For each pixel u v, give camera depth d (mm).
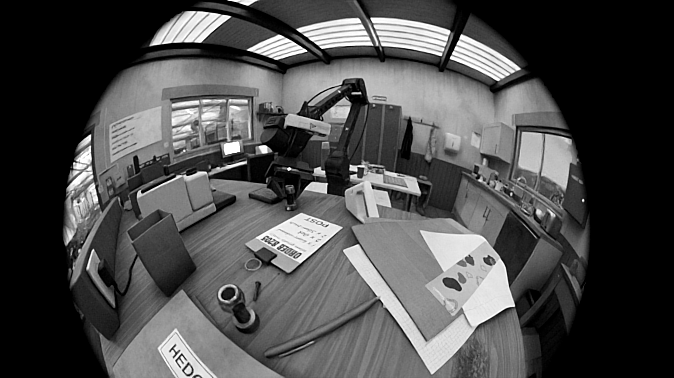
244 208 387
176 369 66
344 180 635
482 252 240
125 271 147
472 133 1827
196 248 244
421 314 151
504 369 54
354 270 226
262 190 463
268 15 569
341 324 151
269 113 2782
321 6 511
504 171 1412
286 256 237
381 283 201
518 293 669
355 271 224
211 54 973
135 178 329
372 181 1356
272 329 146
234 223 323
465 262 220
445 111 1900
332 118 2935
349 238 291
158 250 132
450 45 589
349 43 1509
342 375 109
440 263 221
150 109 763
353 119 579
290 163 350
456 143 2036
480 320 122
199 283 181
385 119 2202
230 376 84
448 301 160
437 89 1720
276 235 283
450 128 2031
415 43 1015
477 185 1712
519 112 593
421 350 120
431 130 2204
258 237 274
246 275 206
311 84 2632
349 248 262
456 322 137
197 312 129
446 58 948
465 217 2072
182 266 174
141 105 582
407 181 1502
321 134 290
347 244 276
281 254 240
